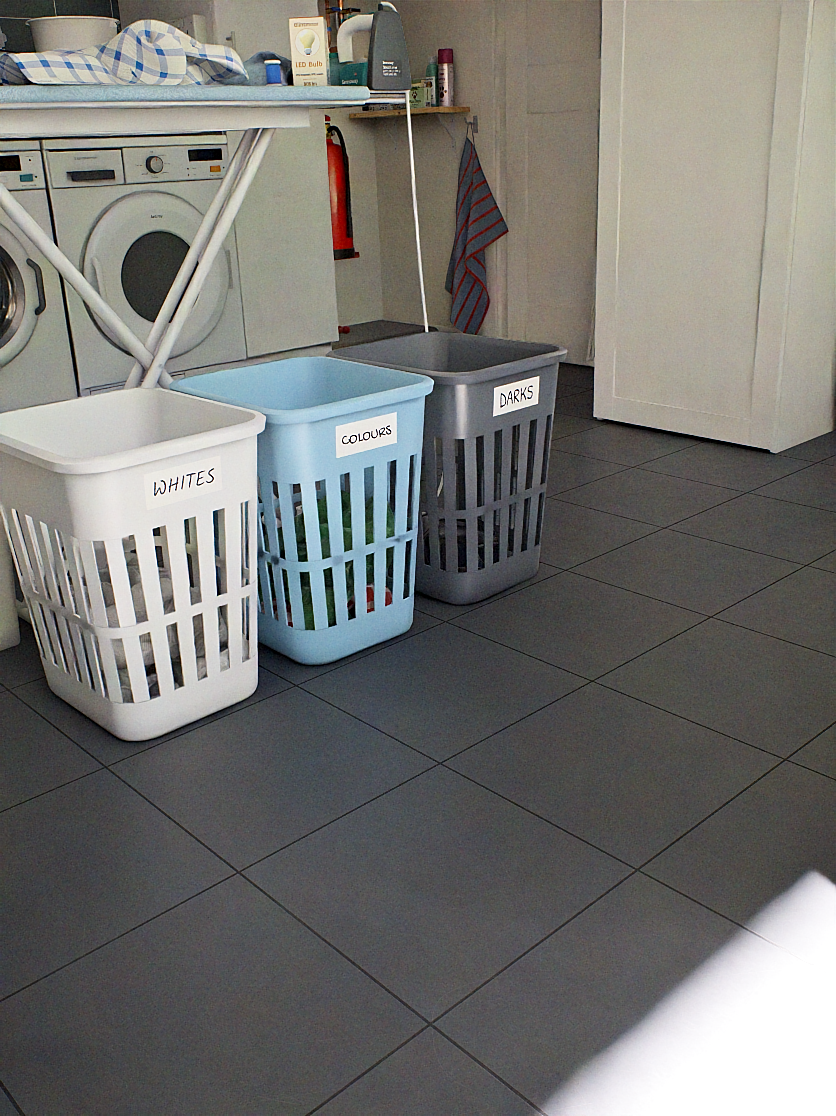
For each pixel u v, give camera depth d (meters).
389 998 1.117
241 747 1.598
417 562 2.079
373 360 2.166
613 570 2.197
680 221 2.959
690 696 1.692
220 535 1.762
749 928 1.194
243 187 2.094
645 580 2.141
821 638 1.868
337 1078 1.023
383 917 1.234
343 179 3.895
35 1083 1.031
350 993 1.125
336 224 3.931
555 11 3.821
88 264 3.228
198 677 1.664
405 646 1.900
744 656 1.814
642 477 2.788
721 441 3.084
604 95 3.019
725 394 3.002
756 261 2.825
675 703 1.673
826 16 2.599
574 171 3.947
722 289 2.921
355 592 1.823
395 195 4.612
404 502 1.835
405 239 4.640
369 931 1.213
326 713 1.685
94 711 1.655
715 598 2.045
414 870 1.312
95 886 1.306
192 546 1.835
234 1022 1.094
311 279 3.839
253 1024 1.090
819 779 1.463
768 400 2.900
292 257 3.762
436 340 2.257
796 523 2.418
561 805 1.429
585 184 3.913
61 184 3.140
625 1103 0.984
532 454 2.154
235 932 1.220
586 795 1.448
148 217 3.310
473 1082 1.013
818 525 2.401
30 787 1.518
